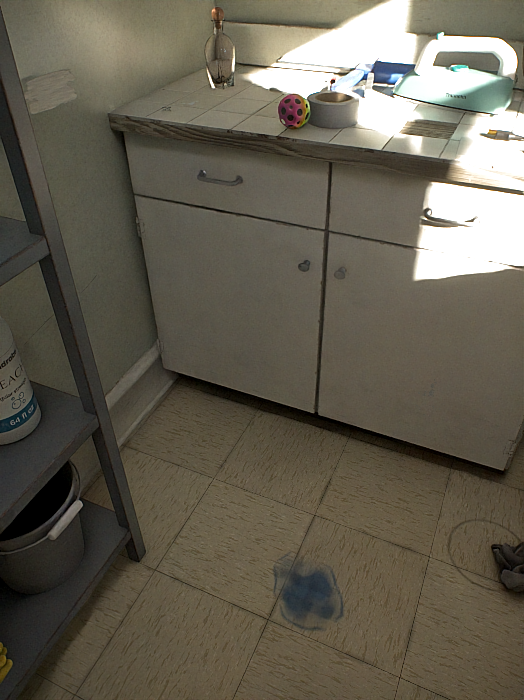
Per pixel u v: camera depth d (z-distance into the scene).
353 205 1.226
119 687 1.188
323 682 1.191
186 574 1.383
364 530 1.473
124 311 1.586
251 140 1.211
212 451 1.687
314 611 1.308
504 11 1.350
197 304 1.597
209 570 1.391
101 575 1.254
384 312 1.353
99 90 1.279
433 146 1.121
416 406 1.484
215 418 1.793
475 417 1.425
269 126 1.228
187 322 1.658
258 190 1.301
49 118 1.166
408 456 1.663
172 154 1.340
